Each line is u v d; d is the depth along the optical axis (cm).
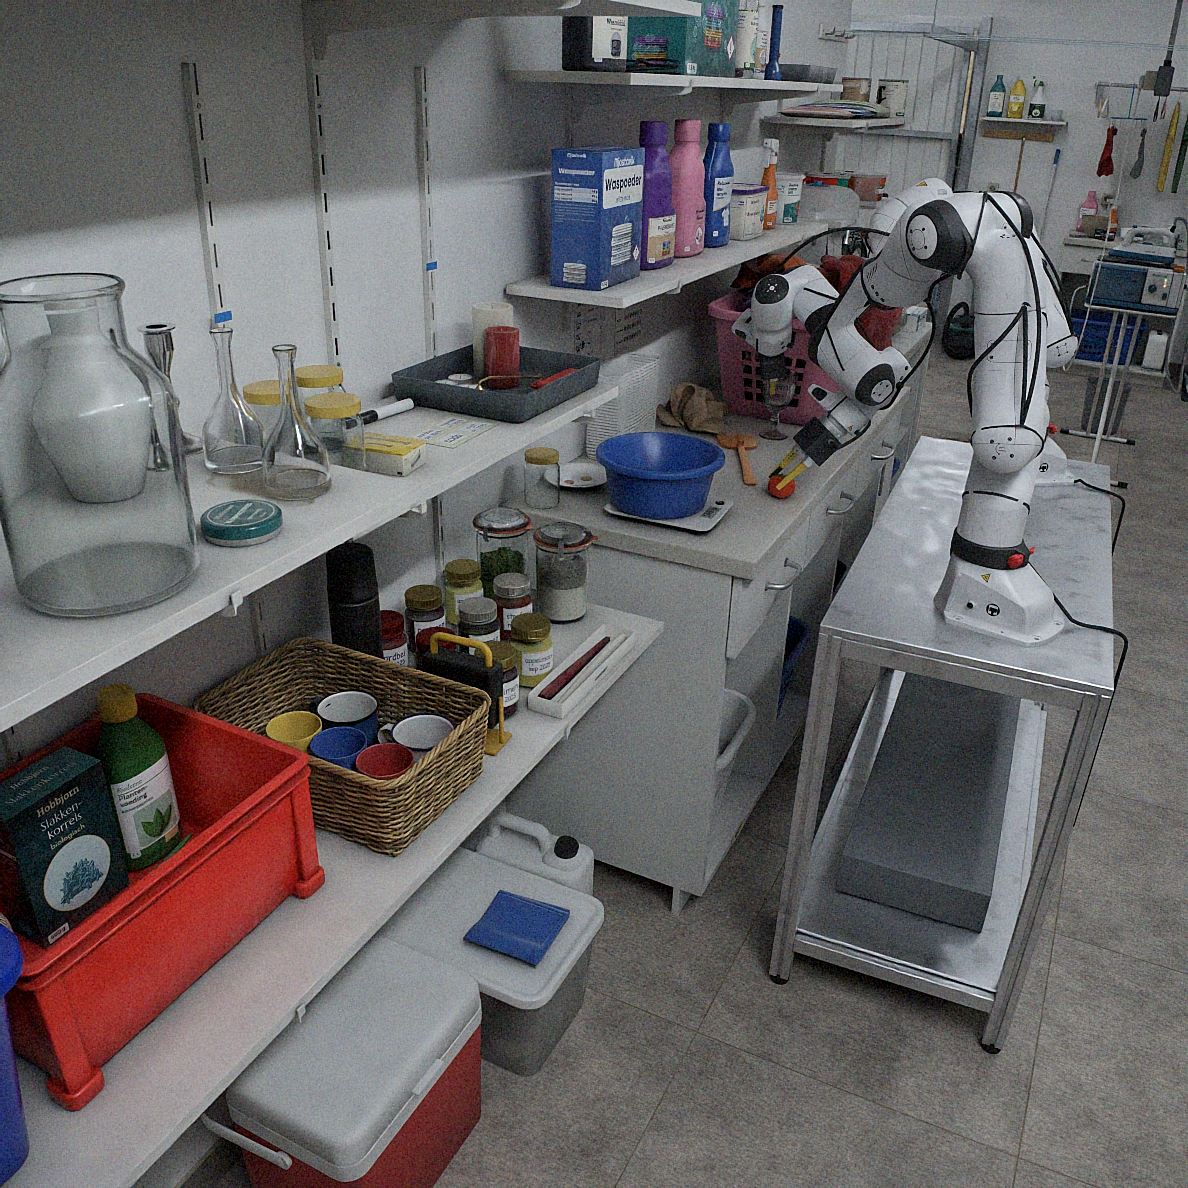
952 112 693.5
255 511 97.1
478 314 169.7
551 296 185.1
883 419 268.2
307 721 142.1
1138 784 277.9
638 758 217.2
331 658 155.0
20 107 100.5
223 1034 106.2
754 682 250.2
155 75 113.8
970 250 156.9
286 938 118.7
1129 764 286.2
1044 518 222.5
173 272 122.8
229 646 146.5
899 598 185.7
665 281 195.1
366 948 174.7
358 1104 147.5
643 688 209.3
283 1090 149.1
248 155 128.9
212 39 119.5
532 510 204.4
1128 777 280.7
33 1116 96.3
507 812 241.9
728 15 203.2
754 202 247.1
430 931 191.3
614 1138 180.6
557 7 116.7
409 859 131.6
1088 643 172.4
